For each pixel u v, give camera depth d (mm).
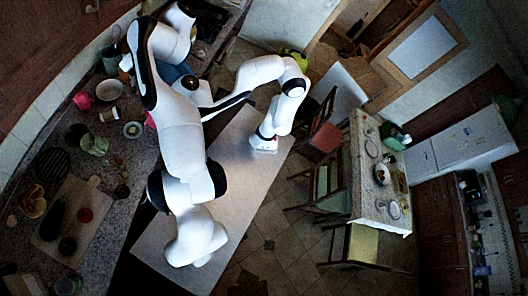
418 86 2995
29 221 574
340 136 2245
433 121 3137
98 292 599
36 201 588
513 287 1456
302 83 796
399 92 3014
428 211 2703
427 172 2836
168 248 639
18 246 516
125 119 949
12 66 269
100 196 747
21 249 518
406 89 2917
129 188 833
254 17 2699
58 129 772
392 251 2474
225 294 1529
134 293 1253
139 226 1174
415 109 3428
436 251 2309
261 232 1904
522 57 1634
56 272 554
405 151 3479
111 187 798
